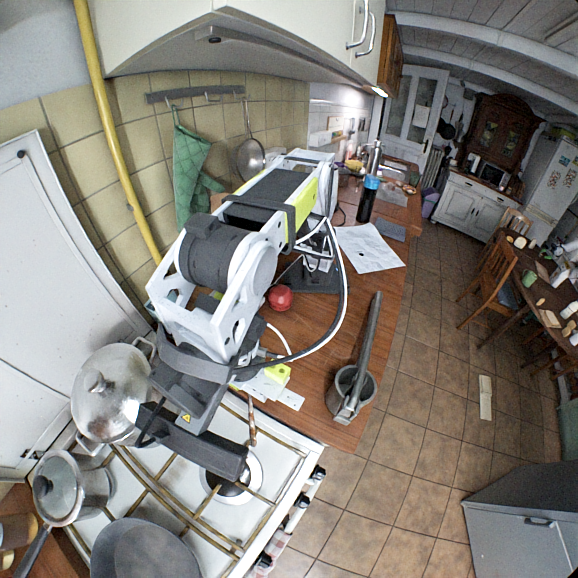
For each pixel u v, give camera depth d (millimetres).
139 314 470
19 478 178
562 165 1094
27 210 187
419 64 1619
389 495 797
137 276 472
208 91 396
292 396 279
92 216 316
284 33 172
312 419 406
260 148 621
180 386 151
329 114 1038
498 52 621
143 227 411
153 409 180
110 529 180
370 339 439
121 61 167
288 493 324
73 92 174
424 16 594
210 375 149
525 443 775
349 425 393
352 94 1237
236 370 158
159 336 163
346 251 790
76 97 183
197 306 205
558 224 1587
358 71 402
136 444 125
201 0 92
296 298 636
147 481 316
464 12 422
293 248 230
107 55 163
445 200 2505
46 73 124
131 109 280
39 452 237
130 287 463
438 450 932
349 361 498
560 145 998
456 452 894
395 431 1066
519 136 1436
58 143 199
